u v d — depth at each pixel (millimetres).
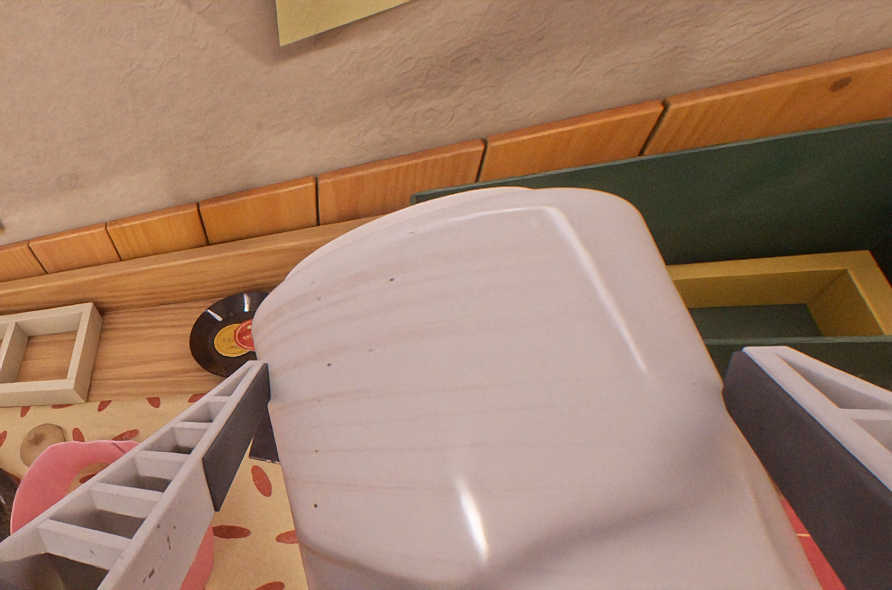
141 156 402
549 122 315
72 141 403
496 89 305
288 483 120
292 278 111
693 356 79
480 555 80
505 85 302
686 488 72
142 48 329
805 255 271
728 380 77
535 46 282
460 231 87
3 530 446
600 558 73
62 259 519
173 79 342
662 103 290
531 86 299
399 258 92
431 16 280
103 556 79
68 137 401
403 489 89
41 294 544
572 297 80
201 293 485
